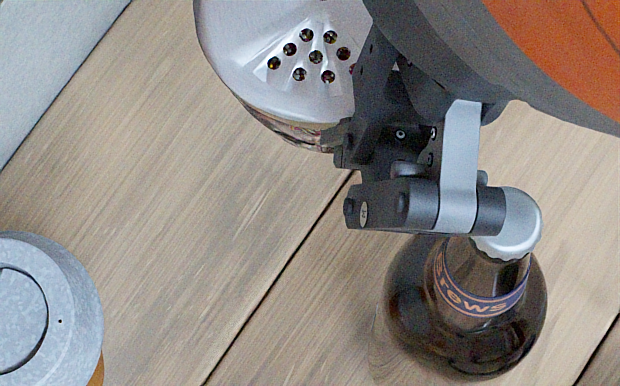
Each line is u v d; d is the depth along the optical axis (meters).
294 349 0.616
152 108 0.630
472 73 0.277
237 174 0.627
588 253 0.629
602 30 0.145
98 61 0.633
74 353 0.493
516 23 0.181
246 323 0.625
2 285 0.494
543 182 0.633
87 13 0.603
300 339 0.617
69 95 0.630
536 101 0.221
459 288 0.423
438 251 0.439
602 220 0.631
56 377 0.489
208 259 0.620
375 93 0.343
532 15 0.168
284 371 0.614
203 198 0.625
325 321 0.619
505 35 0.194
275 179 0.627
